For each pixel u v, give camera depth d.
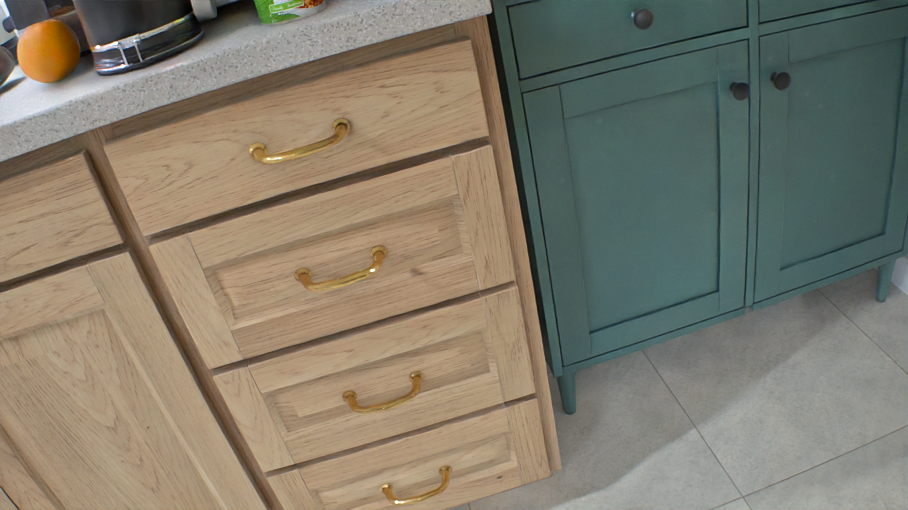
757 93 1.125
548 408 1.110
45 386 0.874
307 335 0.921
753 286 1.342
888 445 1.184
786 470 1.201
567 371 1.343
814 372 1.374
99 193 0.764
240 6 0.897
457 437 1.072
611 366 1.522
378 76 0.769
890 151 1.261
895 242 1.379
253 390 0.947
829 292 1.559
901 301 1.478
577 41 1.019
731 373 1.427
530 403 1.068
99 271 0.811
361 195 0.838
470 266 0.920
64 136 0.707
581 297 1.261
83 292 0.820
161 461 0.978
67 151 0.750
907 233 1.373
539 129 1.079
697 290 1.324
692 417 1.356
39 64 0.751
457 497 1.143
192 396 0.931
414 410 1.025
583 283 1.246
